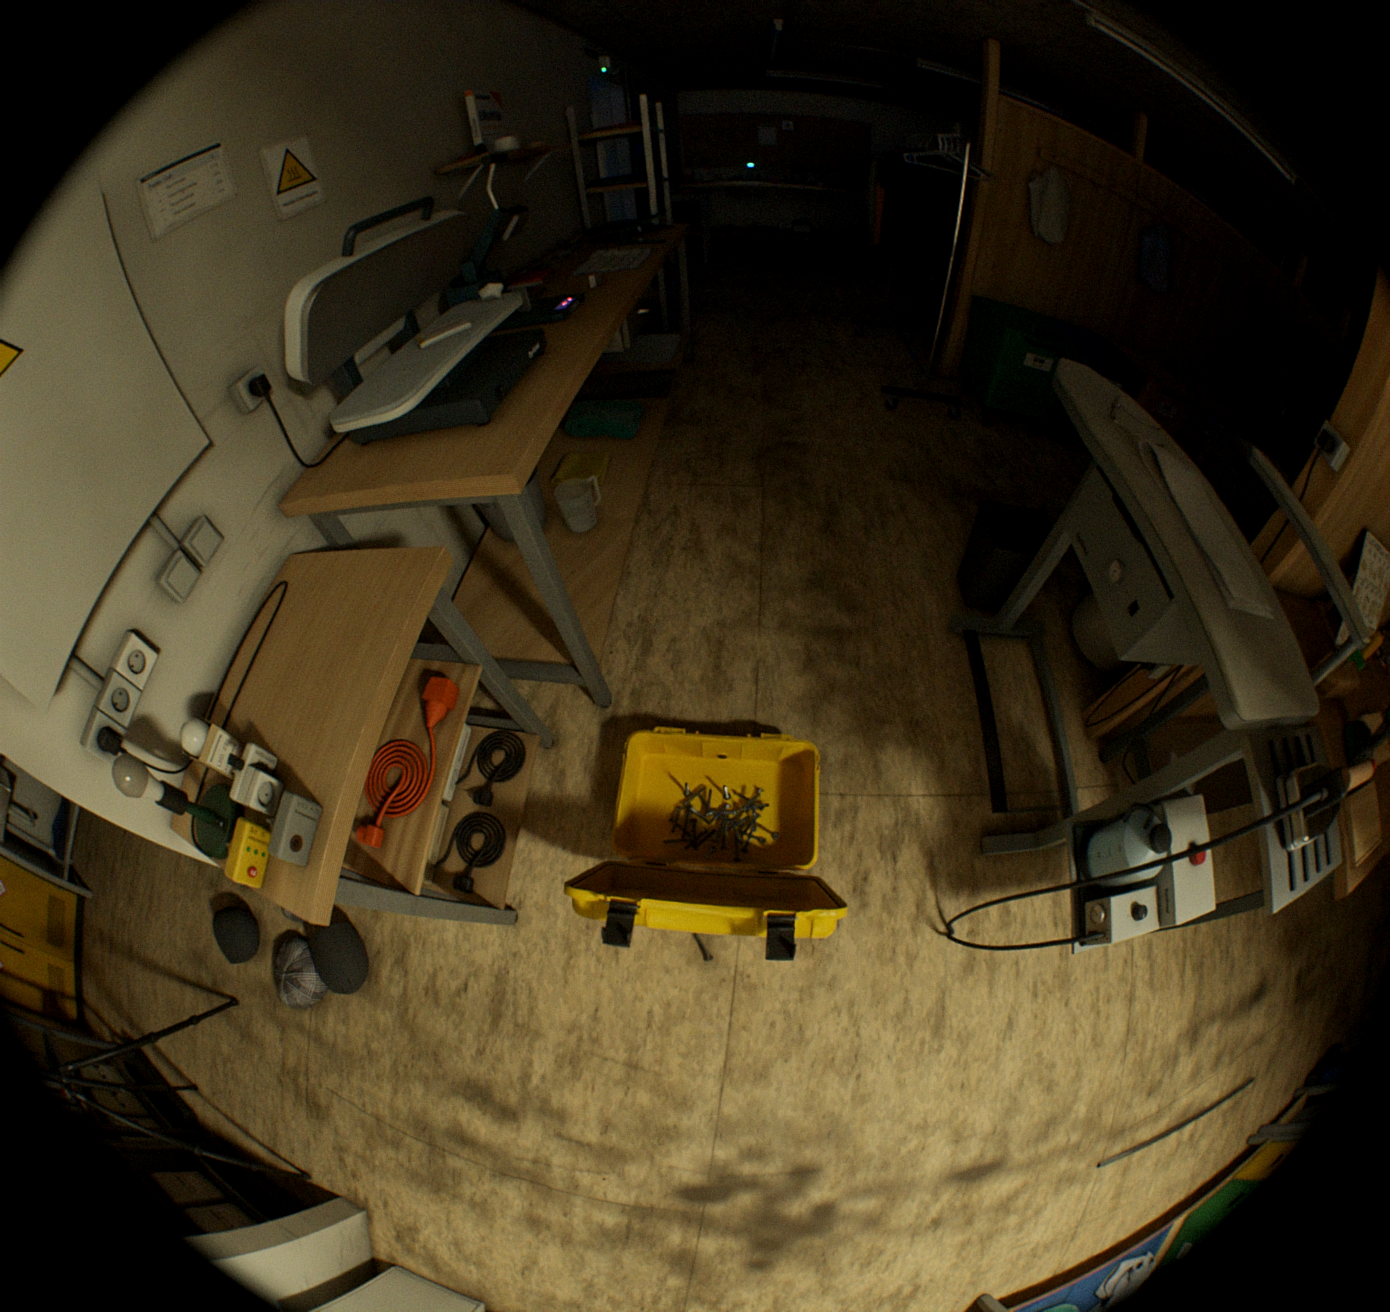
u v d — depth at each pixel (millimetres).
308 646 646
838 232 4793
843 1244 489
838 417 2229
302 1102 665
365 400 632
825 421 2208
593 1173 684
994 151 1203
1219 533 524
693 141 3862
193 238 286
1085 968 858
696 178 4355
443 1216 517
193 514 528
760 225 4885
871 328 2972
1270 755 321
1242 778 856
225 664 640
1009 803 1172
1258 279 830
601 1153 724
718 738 1214
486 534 1594
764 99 3230
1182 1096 436
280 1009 851
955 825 1161
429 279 739
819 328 2943
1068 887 655
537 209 1495
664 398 2023
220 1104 520
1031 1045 771
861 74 1916
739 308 3214
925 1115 720
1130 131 805
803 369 2545
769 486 1934
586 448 1834
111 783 348
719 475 1989
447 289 1133
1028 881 1040
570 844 1208
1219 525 537
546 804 1272
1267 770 313
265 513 710
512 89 928
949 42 790
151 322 296
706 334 2903
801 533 1776
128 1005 591
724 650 1515
